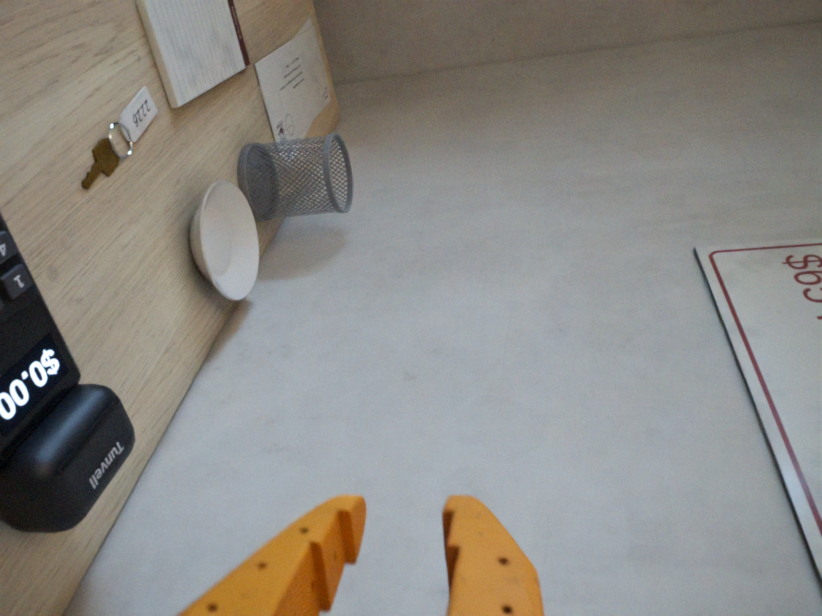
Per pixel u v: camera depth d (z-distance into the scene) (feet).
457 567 0.315
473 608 0.287
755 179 2.204
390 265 2.169
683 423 1.438
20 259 1.137
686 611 1.115
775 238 1.920
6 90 1.249
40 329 1.167
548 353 1.695
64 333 1.364
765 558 1.164
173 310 1.767
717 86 2.887
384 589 1.247
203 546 1.399
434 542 1.310
